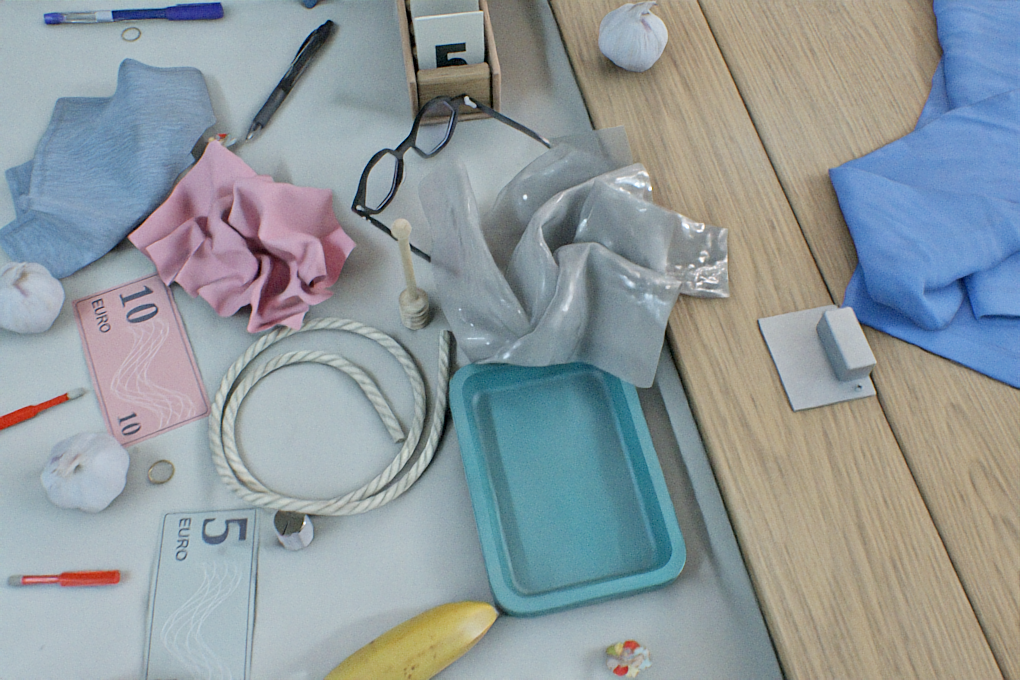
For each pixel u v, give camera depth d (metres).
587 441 0.652
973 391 0.628
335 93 0.805
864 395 0.624
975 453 0.607
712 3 0.799
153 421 0.659
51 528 0.623
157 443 0.652
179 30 0.839
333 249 0.707
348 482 0.640
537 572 0.608
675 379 0.678
